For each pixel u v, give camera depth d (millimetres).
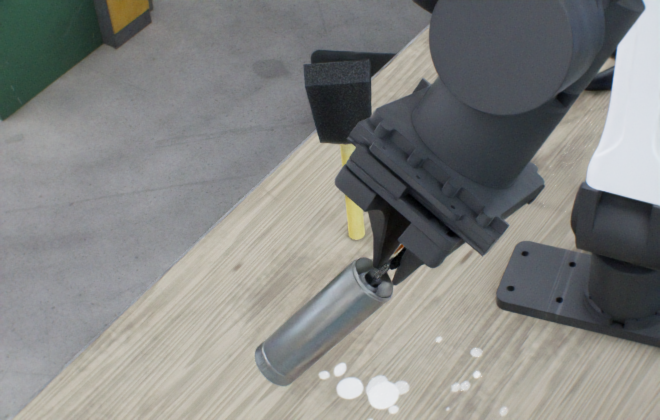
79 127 2468
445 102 562
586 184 873
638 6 538
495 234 551
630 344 964
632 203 872
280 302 1023
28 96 2532
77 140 2439
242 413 945
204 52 2611
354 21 2650
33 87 2535
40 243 2242
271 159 2356
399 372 962
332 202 1102
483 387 946
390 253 670
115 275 2171
